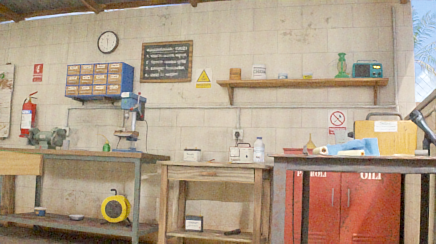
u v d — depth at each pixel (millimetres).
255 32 4197
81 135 4633
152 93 4442
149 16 4557
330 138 3879
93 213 4487
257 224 3447
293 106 3986
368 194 3271
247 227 4005
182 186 4130
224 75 4239
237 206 4055
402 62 3763
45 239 4095
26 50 4995
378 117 3775
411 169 1263
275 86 4076
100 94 4344
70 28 4840
